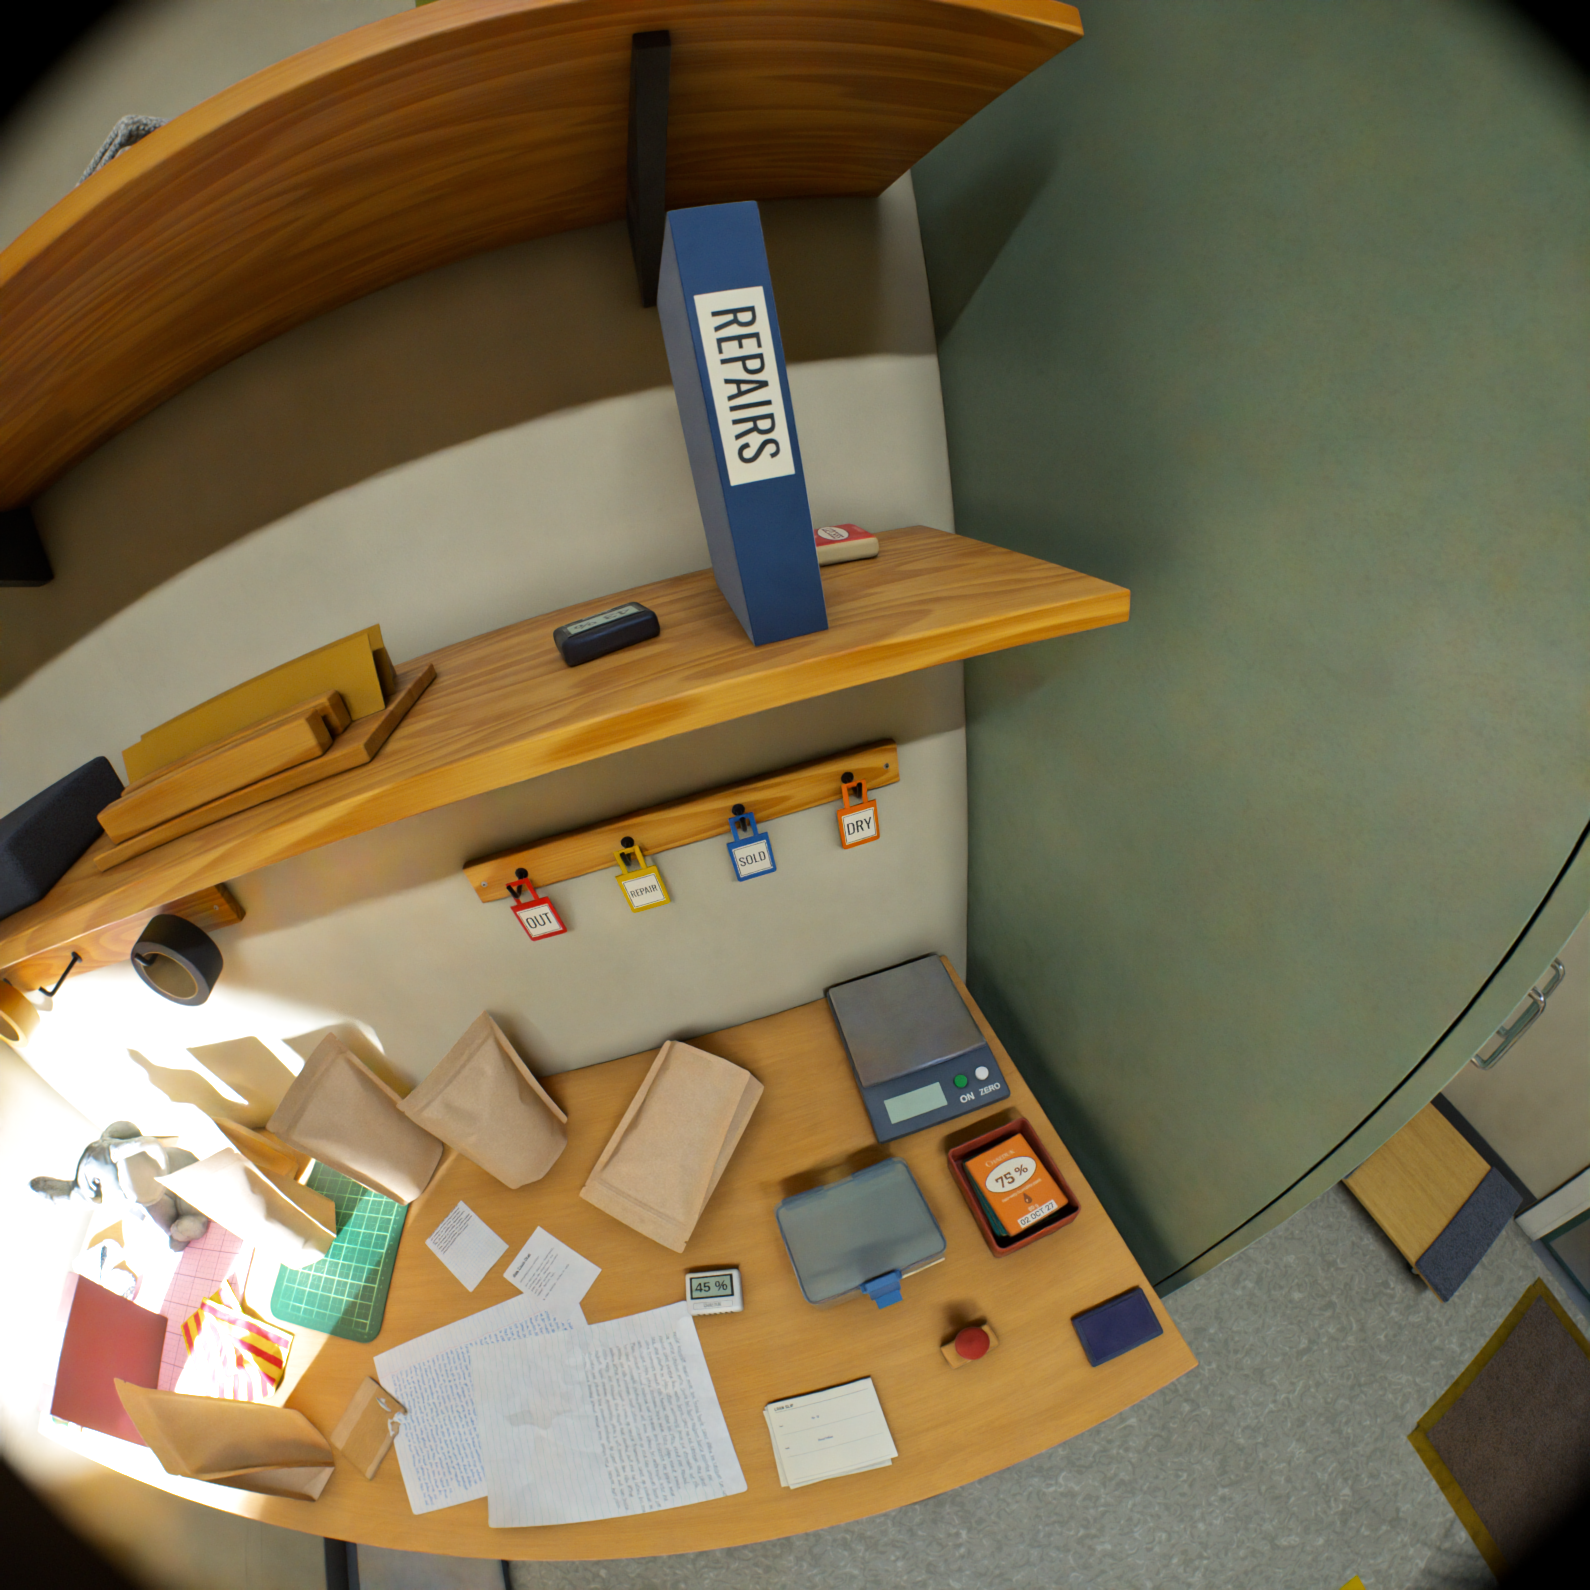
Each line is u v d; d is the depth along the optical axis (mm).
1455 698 162
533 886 593
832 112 221
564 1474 326
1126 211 213
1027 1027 716
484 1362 423
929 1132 638
